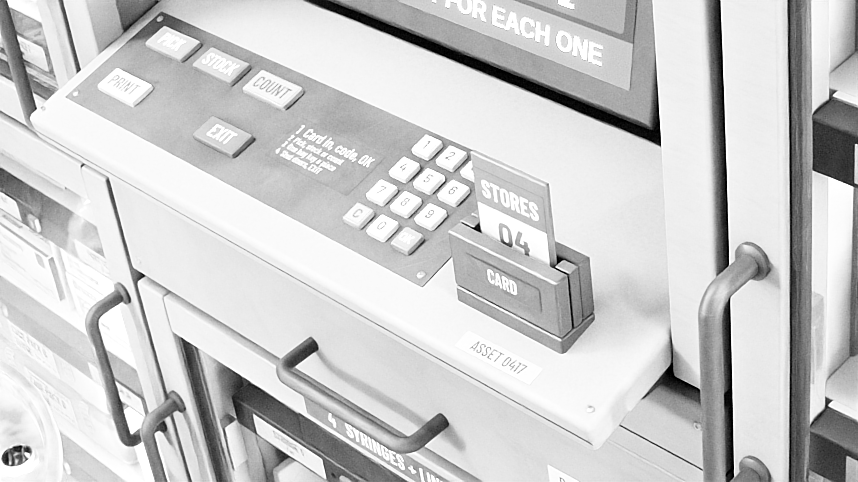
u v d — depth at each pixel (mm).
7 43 1362
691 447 1038
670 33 879
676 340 999
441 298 1072
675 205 942
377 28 1374
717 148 905
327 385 1344
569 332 1013
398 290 1087
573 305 1004
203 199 1199
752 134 871
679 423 1035
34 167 1562
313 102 1237
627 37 1109
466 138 1167
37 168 1558
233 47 1310
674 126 912
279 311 1342
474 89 1199
